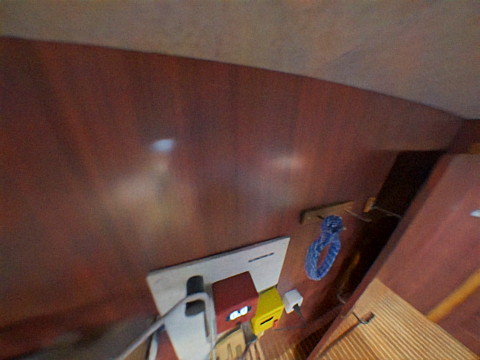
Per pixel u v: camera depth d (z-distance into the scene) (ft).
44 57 0.394
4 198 0.474
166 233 0.779
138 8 0.310
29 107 0.419
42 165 0.481
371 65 0.610
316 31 0.405
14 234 0.522
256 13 0.340
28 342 0.714
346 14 0.346
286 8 0.328
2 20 0.310
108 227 0.649
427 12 0.337
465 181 1.471
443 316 3.660
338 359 3.156
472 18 0.353
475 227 3.149
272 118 0.753
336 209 1.304
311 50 0.500
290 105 0.763
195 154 0.675
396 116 1.195
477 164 1.380
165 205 0.715
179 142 0.628
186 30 0.385
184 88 0.557
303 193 1.098
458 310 3.418
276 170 0.902
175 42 0.433
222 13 0.336
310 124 0.865
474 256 3.177
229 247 1.016
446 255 3.584
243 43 0.454
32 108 0.423
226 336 1.516
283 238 1.176
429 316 3.896
